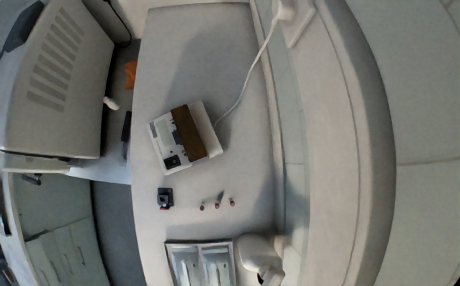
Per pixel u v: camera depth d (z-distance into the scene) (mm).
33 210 505
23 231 363
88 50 517
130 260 1046
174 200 412
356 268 74
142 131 459
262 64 504
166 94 487
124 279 970
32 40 253
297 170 311
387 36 97
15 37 208
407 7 63
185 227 392
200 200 413
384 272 56
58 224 665
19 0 290
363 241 81
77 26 431
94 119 568
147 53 523
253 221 397
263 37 470
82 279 603
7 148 185
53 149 343
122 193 1220
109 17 583
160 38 538
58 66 371
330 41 143
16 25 222
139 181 423
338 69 138
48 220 593
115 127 641
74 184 953
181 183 425
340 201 127
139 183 422
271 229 389
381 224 81
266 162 439
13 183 423
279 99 407
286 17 200
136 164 435
